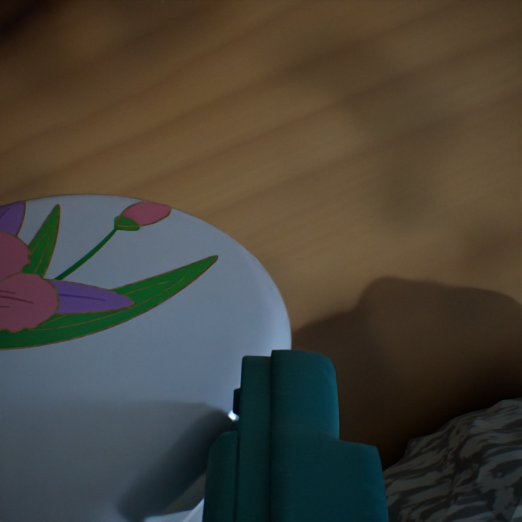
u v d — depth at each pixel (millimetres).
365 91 278
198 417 162
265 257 282
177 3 270
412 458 279
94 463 155
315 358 151
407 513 264
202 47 272
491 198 286
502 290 290
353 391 289
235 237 280
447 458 271
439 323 289
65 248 183
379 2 275
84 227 188
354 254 284
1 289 175
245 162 278
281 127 277
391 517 267
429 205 284
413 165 282
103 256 183
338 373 288
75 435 157
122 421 160
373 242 284
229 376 168
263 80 275
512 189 286
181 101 274
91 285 177
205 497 126
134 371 166
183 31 271
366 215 283
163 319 174
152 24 270
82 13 268
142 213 192
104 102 272
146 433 159
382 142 281
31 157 272
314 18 274
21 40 267
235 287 182
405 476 272
